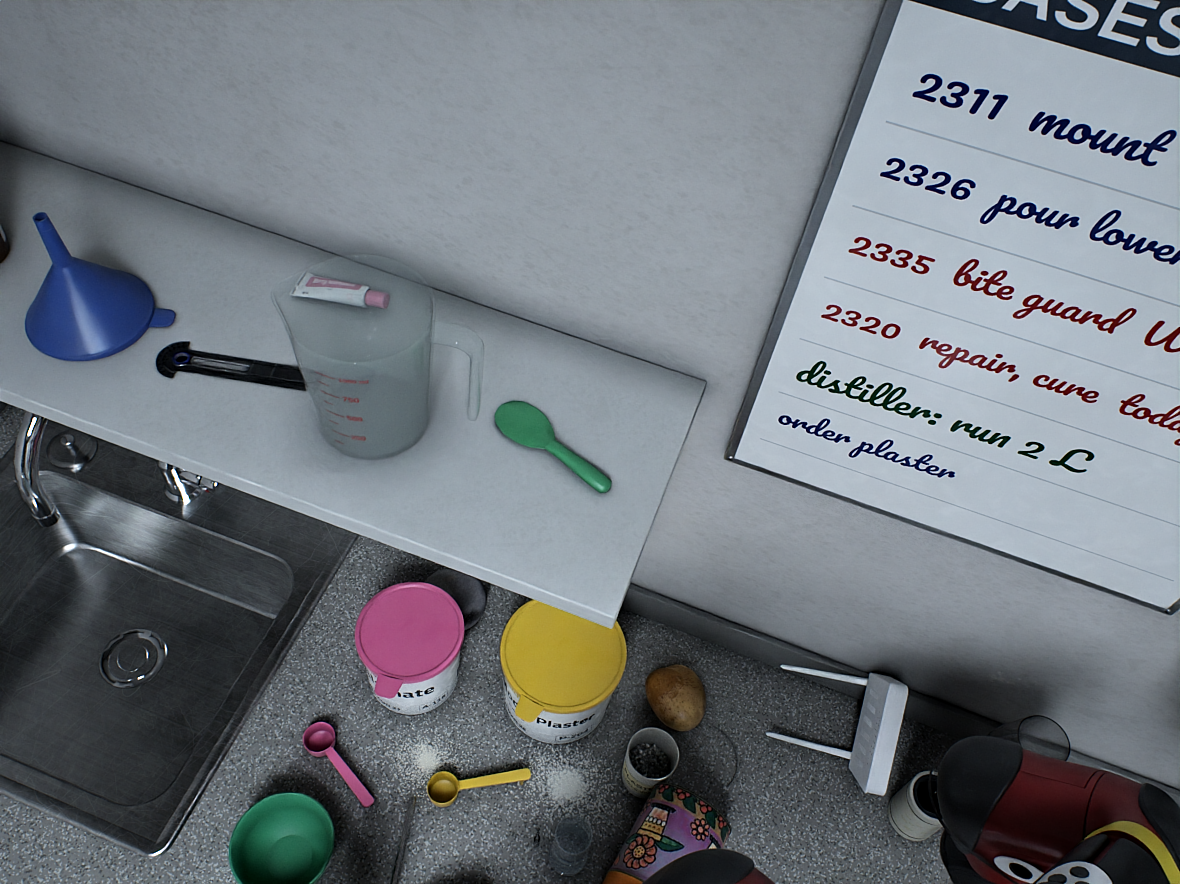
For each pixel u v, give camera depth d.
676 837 1.134
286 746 1.253
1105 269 0.746
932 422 0.923
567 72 0.791
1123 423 0.848
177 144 1.013
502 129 0.855
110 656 1.473
